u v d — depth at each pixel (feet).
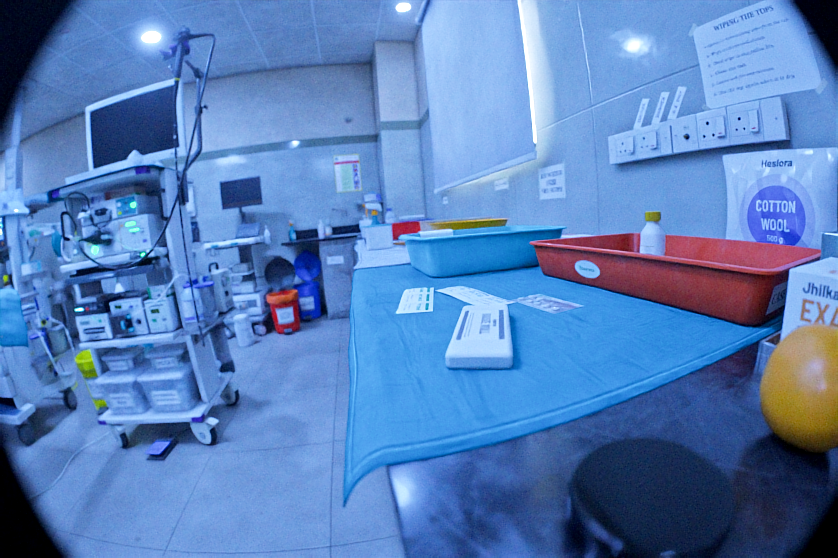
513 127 4.595
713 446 0.462
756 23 1.296
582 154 3.543
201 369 4.819
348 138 12.194
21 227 4.137
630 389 0.698
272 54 9.963
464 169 6.840
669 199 2.508
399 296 1.828
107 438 4.425
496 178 5.868
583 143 3.489
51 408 5.007
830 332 0.330
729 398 0.582
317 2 7.514
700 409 0.574
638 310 1.236
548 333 1.102
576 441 0.562
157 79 9.270
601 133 3.178
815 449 0.311
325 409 5.800
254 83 10.992
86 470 3.472
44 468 3.128
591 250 1.561
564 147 3.842
